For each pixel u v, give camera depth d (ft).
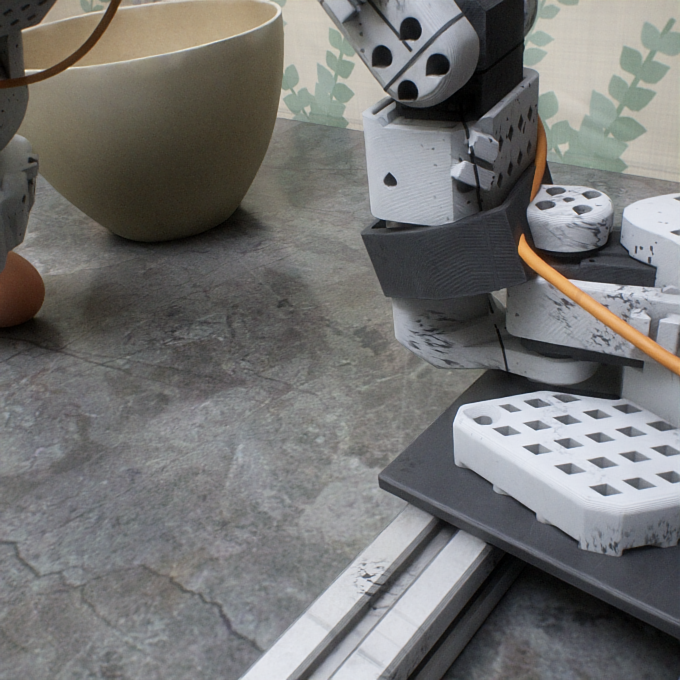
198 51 1.265
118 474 0.987
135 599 0.816
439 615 0.650
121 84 1.245
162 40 1.750
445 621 0.665
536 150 0.731
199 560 0.852
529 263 0.633
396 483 0.753
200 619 0.786
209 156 1.395
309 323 1.247
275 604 0.791
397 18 0.562
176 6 1.715
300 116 2.159
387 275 0.735
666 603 0.608
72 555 0.878
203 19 1.715
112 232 1.646
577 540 0.659
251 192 1.753
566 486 0.648
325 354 1.167
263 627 0.769
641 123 1.542
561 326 0.690
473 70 0.597
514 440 0.701
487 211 0.644
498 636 0.733
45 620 0.806
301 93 2.113
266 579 0.820
